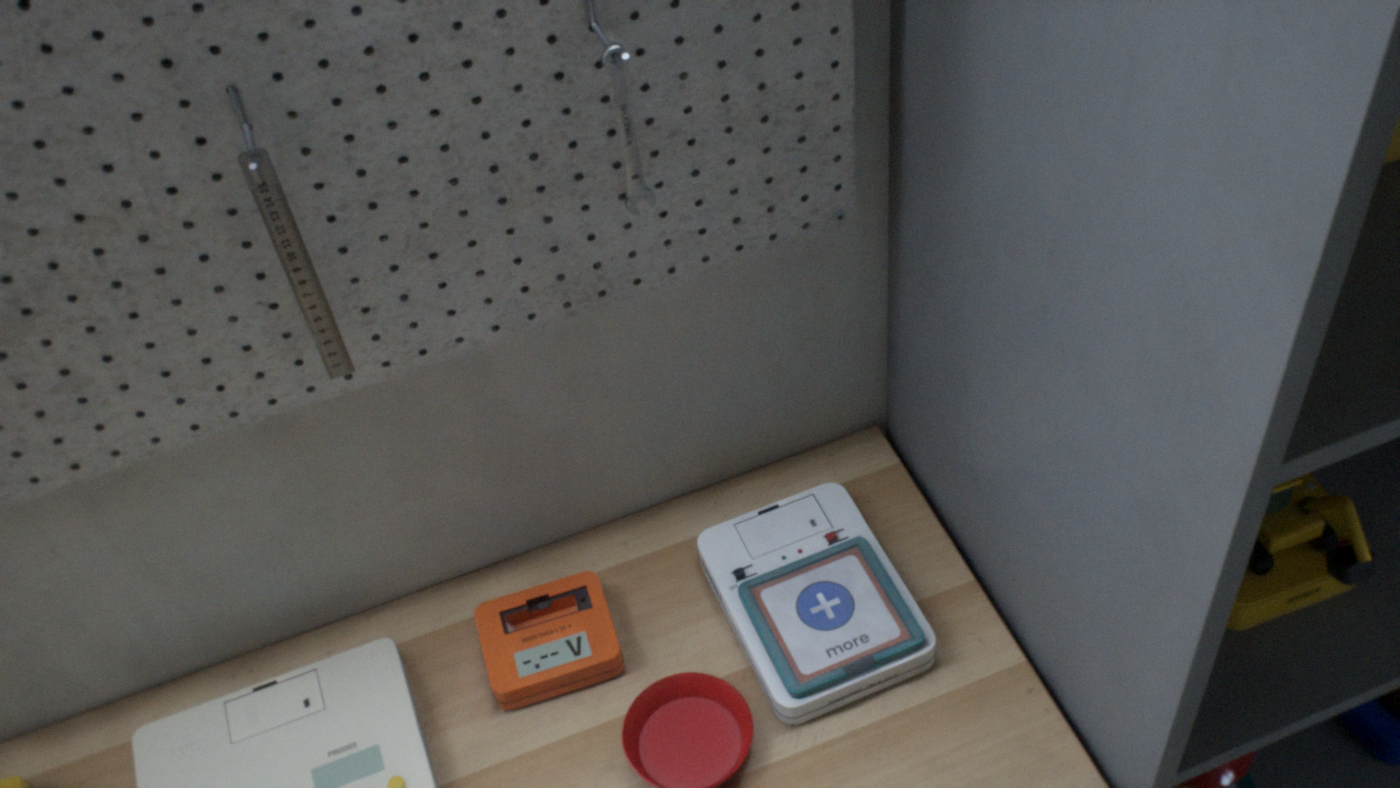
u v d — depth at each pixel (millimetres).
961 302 972
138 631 1056
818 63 900
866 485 1181
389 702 1043
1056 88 746
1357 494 1087
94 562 992
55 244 785
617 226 930
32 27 699
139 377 868
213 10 728
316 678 1062
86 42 714
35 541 959
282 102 778
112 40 719
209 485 983
